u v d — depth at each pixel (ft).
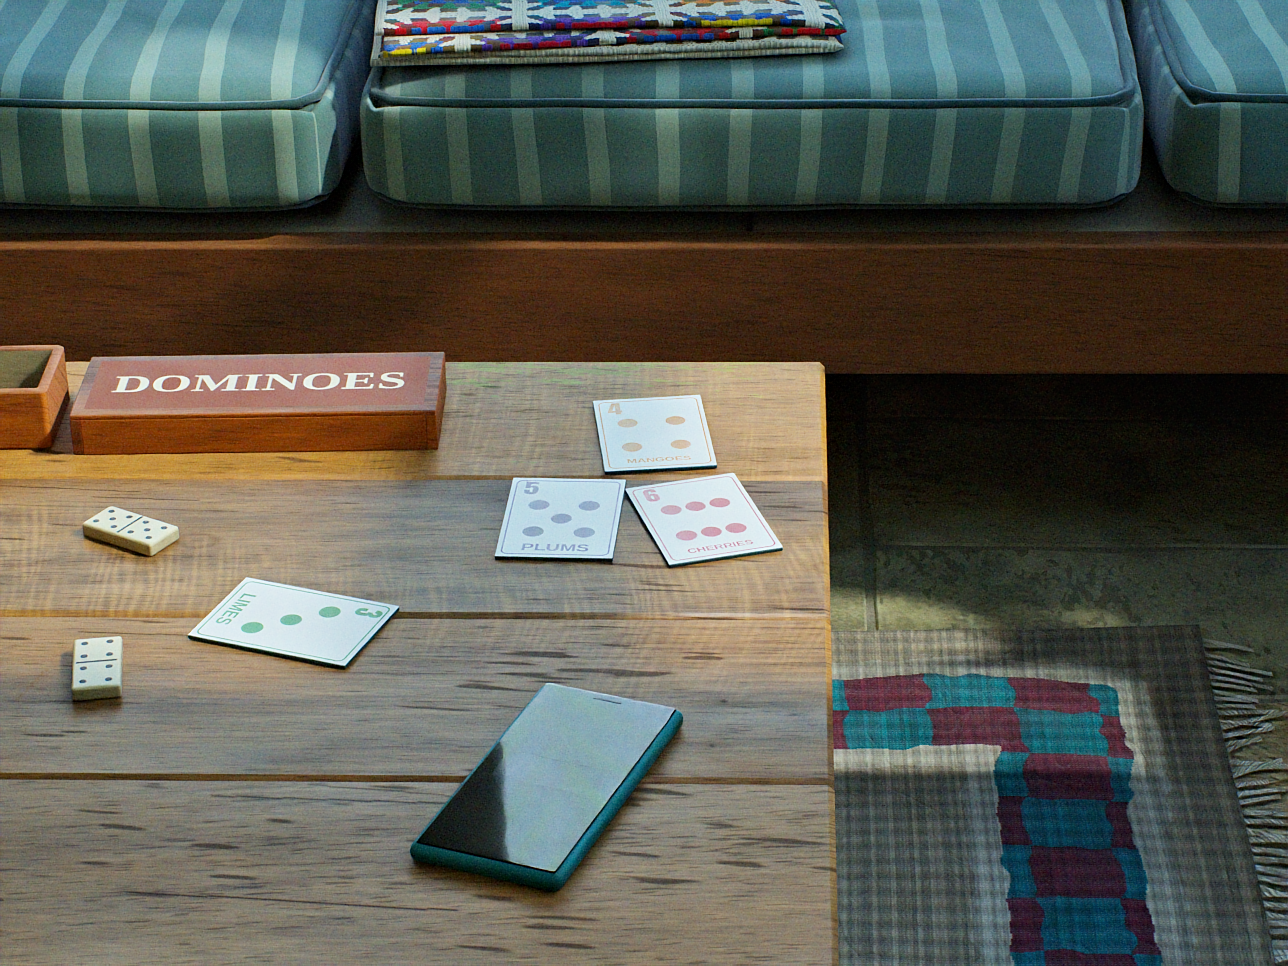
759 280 7.797
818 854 4.512
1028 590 8.174
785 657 5.007
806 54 7.754
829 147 7.620
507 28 7.745
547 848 4.480
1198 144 7.615
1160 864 7.020
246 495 5.535
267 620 5.126
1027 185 7.651
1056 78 7.641
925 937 6.802
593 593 5.200
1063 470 8.770
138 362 5.844
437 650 5.048
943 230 7.837
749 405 5.819
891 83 7.636
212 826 4.607
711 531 5.367
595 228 7.882
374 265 7.822
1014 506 8.587
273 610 5.155
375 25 7.934
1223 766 7.382
